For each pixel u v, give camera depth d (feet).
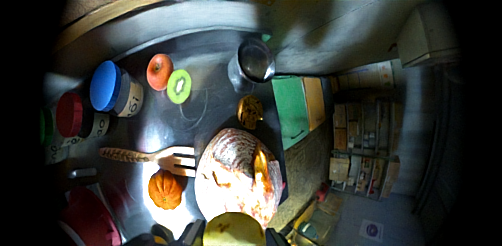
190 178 0.663
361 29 0.606
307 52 1.482
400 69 2.068
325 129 6.989
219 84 0.788
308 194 6.061
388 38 0.503
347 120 6.088
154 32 0.330
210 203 0.492
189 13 0.383
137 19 0.176
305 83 2.500
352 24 0.587
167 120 0.583
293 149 5.028
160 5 0.218
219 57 0.777
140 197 0.396
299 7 0.540
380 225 2.181
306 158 5.655
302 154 5.432
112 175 0.249
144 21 0.219
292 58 1.713
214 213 0.486
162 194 0.402
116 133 0.308
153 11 0.216
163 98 0.560
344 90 6.348
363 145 5.485
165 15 0.290
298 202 5.502
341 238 3.521
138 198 0.382
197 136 0.706
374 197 4.094
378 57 1.300
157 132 0.537
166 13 0.283
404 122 2.377
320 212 6.382
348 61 1.960
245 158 0.575
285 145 2.109
